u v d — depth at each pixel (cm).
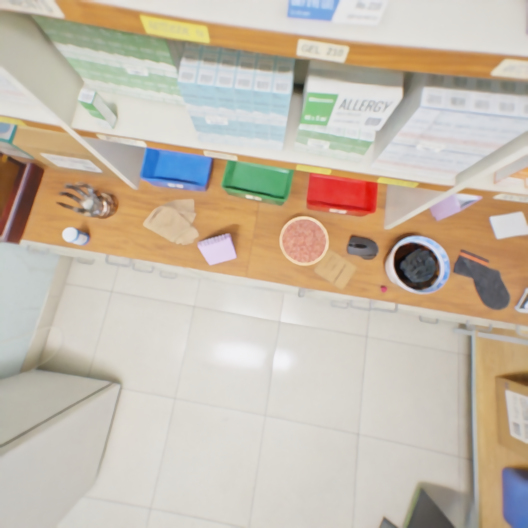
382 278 74.6
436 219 77.6
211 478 144.0
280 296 161.5
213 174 81.0
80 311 161.1
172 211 78.4
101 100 47.6
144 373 154.1
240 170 80.8
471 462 144.5
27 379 137.7
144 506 142.1
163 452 146.6
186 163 81.4
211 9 27.4
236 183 80.0
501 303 72.7
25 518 98.0
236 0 27.6
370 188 76.0
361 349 155.3
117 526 140.8
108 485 144.1
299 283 74.6
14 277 132.9
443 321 157.7
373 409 149.3
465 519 140.0
